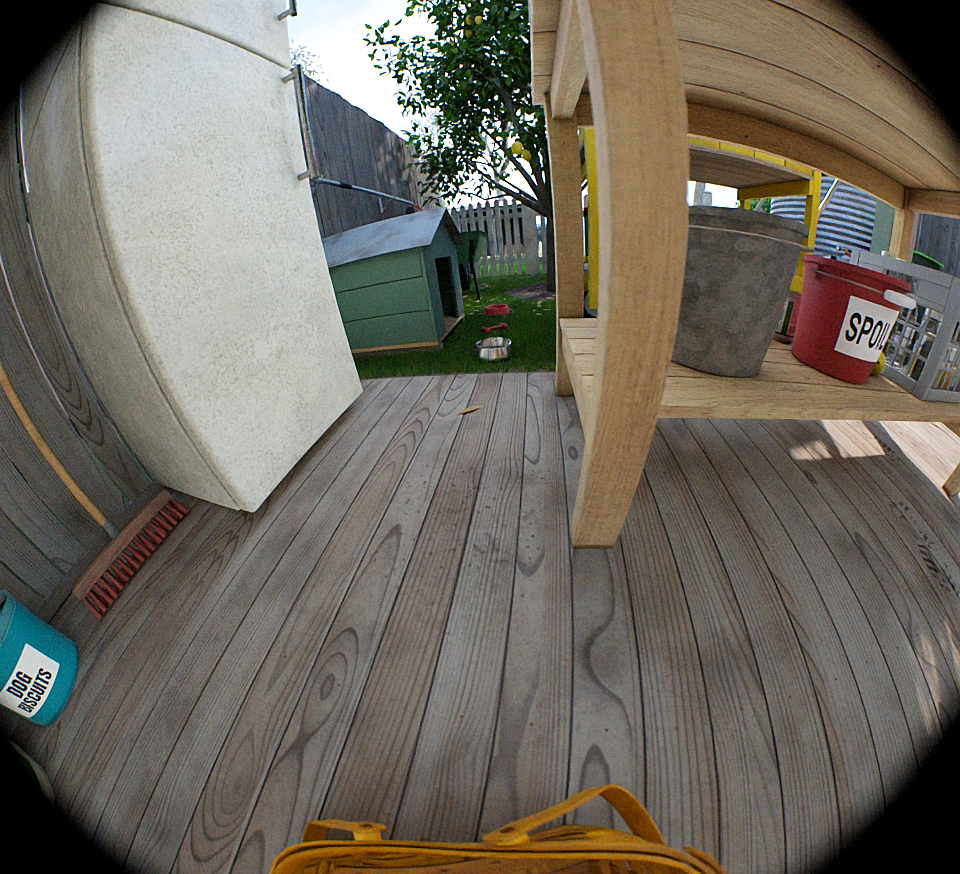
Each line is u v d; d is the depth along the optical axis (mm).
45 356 285
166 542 479
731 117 324
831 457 439
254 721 219
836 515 324
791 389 313
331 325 756
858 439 452
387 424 825
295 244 577
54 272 231
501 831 81
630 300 219
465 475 610
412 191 2502
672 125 128
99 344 322
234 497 484
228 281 420
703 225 273
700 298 332
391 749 215
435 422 803
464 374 1059
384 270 1115
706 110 337
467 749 215
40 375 276
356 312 1246
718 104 308
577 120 439
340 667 301
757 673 200
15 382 208
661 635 288
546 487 552
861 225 1061
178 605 350
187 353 360
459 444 705
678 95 112
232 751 176
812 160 292
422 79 1553
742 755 131
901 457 340
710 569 343
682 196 159
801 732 114
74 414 381
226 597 380
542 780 177
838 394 281
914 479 274
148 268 263
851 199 1015
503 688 273
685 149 137
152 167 208
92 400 434
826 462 433
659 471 538
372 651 322
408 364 1184
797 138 279
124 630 275
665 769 154
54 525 297
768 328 302
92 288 244
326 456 724
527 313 1740
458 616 362
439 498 563
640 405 273
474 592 391
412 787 178
